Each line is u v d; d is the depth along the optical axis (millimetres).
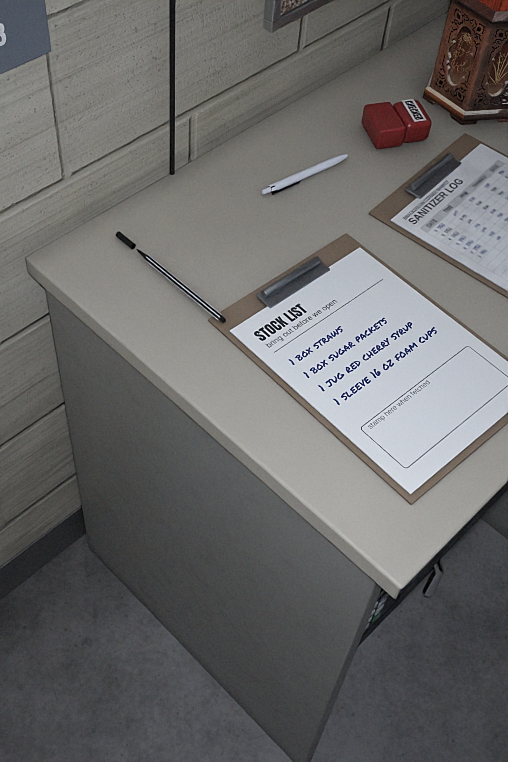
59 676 1550
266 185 1208
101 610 1624
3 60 895
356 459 958
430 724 1544
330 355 1034
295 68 1300
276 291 1083
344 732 1526
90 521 1581
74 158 1081
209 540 1209
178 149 1215
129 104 1094
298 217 1175
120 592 1646
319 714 1272
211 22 1113
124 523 1443
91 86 1031
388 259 1140
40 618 1608
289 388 1005
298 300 1081
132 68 1061
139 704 1530
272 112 1324
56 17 938
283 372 1015
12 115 973
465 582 1705
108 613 1621
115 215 1154
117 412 1193
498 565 1731
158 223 1151
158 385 1024
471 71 1260
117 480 1350
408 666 1601
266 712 1448
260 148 1253
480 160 1261
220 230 1151
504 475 959
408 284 1113
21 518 1508
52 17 934
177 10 1058
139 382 1085
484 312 1097
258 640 1287
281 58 1261
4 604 1619
